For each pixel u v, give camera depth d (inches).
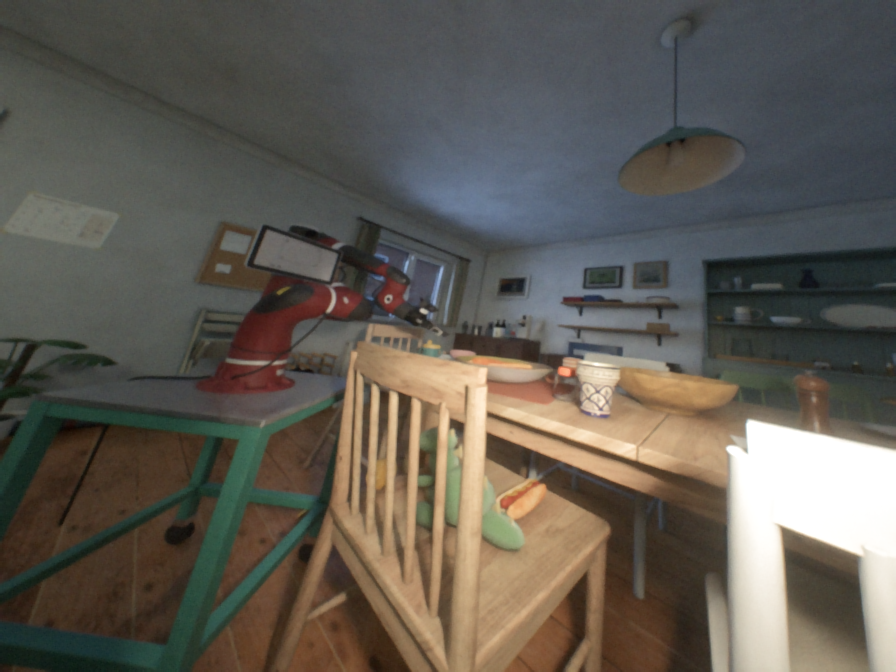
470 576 12.70
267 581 29.81
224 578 29.65
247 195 84.43
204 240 77.08
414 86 57.89
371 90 60.02
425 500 23.99
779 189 79.28
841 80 47.76
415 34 47.56
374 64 53.89
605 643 27.16
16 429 52.97
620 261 120.47
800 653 12.12
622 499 53.29
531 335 136.14
